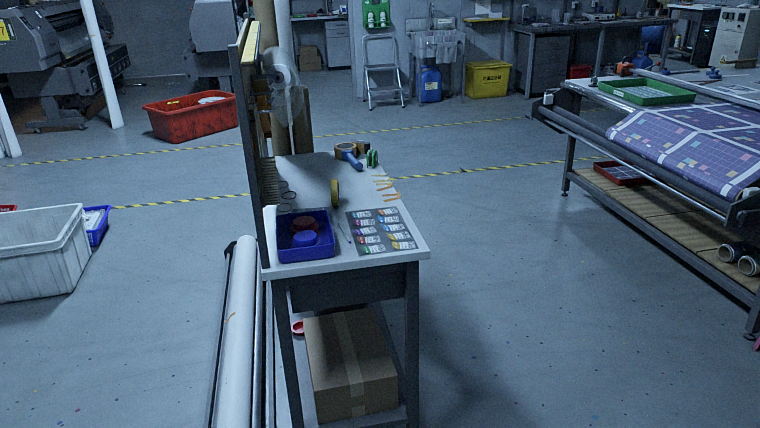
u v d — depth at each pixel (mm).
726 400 2137
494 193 4088
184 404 2226
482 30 6880
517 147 5047
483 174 4453
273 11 2212
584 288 2887
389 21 6510
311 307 1629
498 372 2329
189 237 3608
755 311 2396
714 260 2687
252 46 1452
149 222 3846
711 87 3311
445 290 2919
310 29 9201
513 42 6939
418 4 6586
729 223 2117
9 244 3284
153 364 2459
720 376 2258
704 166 2331
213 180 4558
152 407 2217
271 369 2342
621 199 3388
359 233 1656
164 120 5448
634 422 2055
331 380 1826
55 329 2729
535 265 3119
